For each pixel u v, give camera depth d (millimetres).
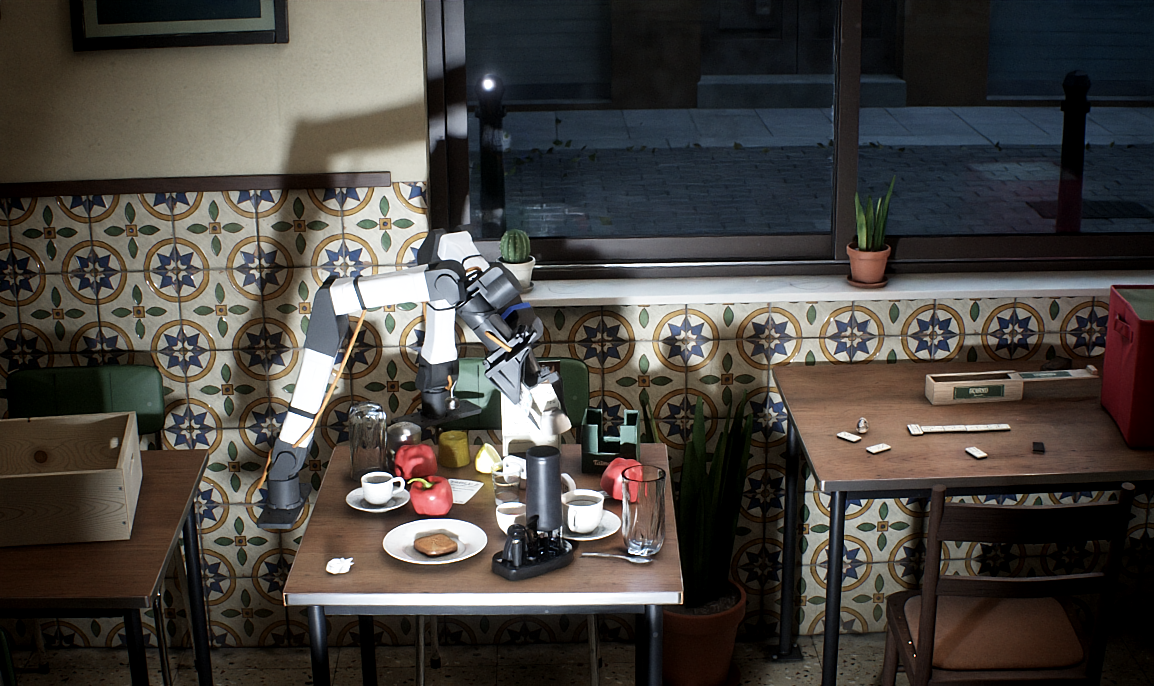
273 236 3992
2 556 3112
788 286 4085
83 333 4053
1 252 3986
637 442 3457
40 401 3914
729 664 4114
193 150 3923
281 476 3259
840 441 3614
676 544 3145
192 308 4041
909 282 4105
